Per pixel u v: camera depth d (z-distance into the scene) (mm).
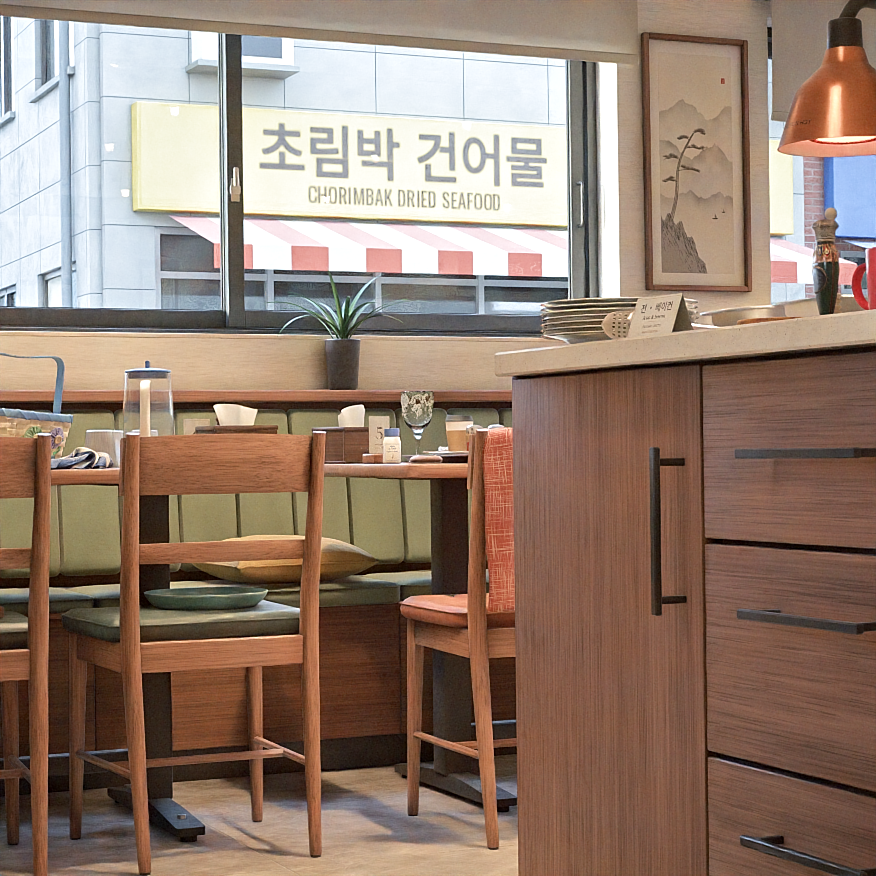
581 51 5441
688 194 5642
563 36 5419
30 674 3549
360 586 4716
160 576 4100
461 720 4375
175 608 3821
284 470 3711
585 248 5674
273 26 5079
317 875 3567
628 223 5571
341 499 5057
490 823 3777
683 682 2153
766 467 2004
